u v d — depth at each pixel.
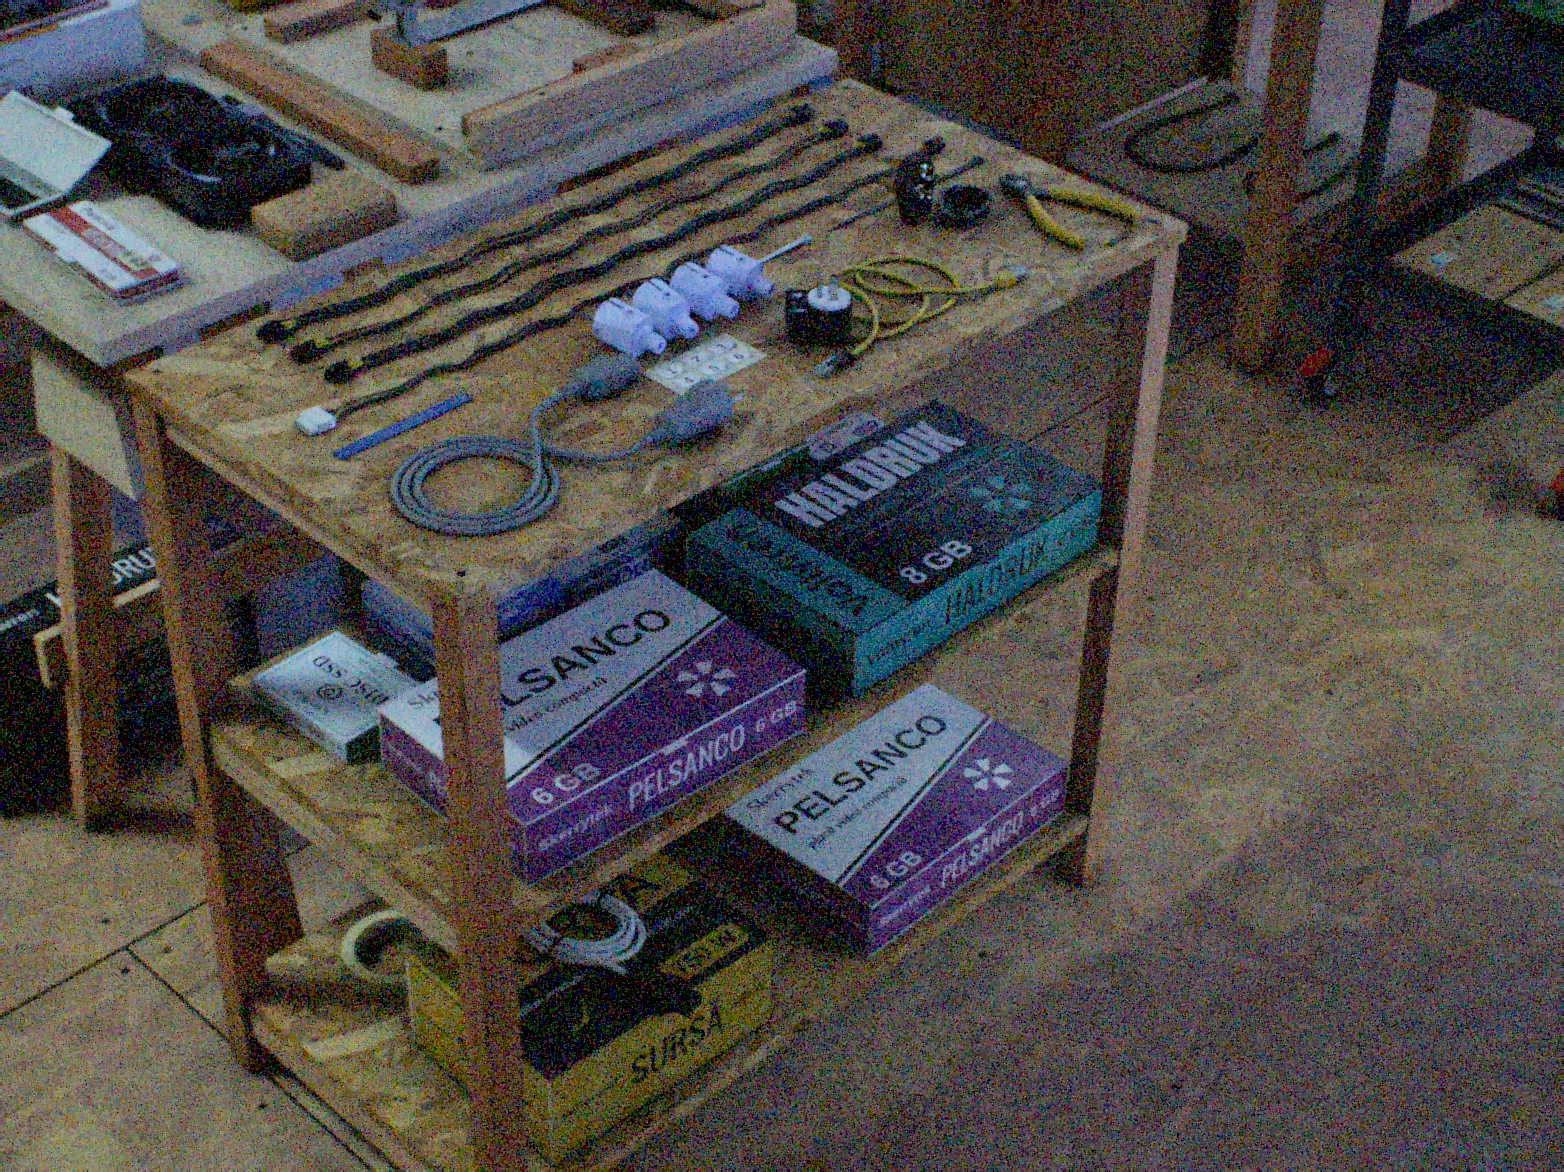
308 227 2.141
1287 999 2.582
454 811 1.936
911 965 2.612
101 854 2.727
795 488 2.403
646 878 2.399
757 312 2.132
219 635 2.187
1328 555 3.231
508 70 2.443
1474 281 3.381
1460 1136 2.434
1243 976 2.608
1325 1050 2.524
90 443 2.301
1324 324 3.501
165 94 2.330
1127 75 3.860
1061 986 2.591
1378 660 3.052
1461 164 3.777
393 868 2.071
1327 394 3.518
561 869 2.068
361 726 2.179
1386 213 3.690
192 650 2.171
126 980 2.573
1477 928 2.672
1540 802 2.842
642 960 2.309
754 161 2.364
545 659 2.185
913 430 2.491
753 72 2.478
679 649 2.200
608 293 2.145
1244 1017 2.560
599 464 1.937
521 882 2.054
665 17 2.554
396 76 2.423
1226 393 3.552
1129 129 3.819
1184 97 3.916
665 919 2.353
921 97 3.929
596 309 2.131
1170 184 3.671
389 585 1.880
